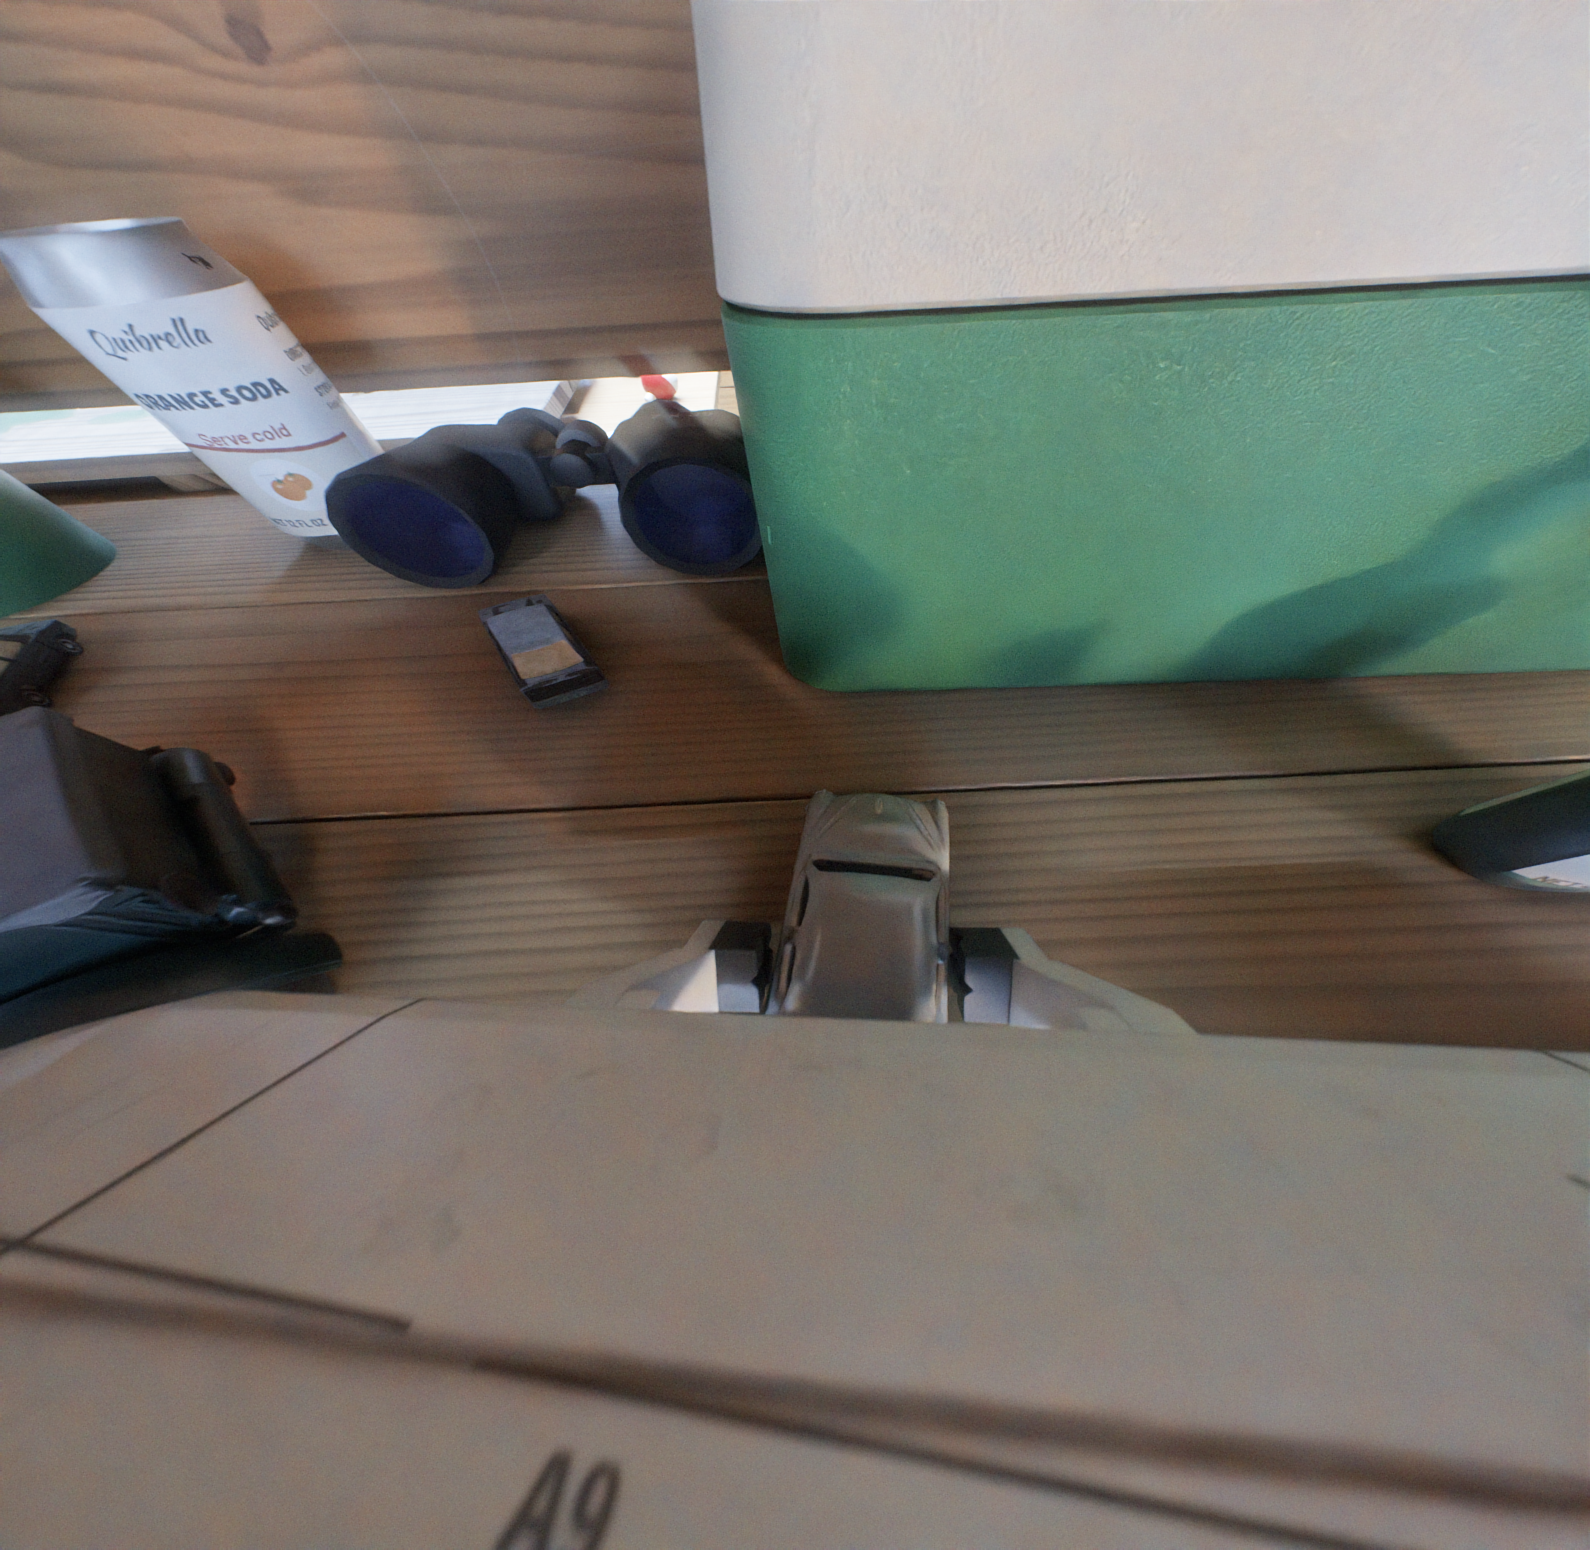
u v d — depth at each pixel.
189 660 0.208
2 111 0.180
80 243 0.157
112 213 0.203
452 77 0.177
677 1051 0.059
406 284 0.226
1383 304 0.078
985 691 0.179
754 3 0.057
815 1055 0.058
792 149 0.065
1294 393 0.089
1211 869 0.135
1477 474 0.104
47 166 0.192
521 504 0.249
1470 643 0.155
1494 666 0.166
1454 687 0.171
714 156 0.071
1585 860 0.109
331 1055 0.060
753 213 0.071
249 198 0.201
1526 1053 0.057
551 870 0.143
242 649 0.211
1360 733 0.161
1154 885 0.133
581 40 0.172
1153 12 0.055
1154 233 0.071
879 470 0.102
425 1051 0.060
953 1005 0.117
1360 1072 0.054
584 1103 0.052
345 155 0.192
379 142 0.190
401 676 0.197
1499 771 0.150
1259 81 0.060
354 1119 0.050
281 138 0.188
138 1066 0.059
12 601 0.233
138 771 0.110
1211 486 0.106
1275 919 0.126
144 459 0.357
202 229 0.208
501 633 0.173
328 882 0.143
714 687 0.186
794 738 0.169
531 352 0.251
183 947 0.094
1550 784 0.115
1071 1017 0.084
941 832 0.120
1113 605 0.138
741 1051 0.059
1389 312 0.079
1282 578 0.130
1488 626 0.148
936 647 0.154
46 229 0.175
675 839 0.147
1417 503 0.110
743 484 0.197
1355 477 0.104
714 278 0.228
